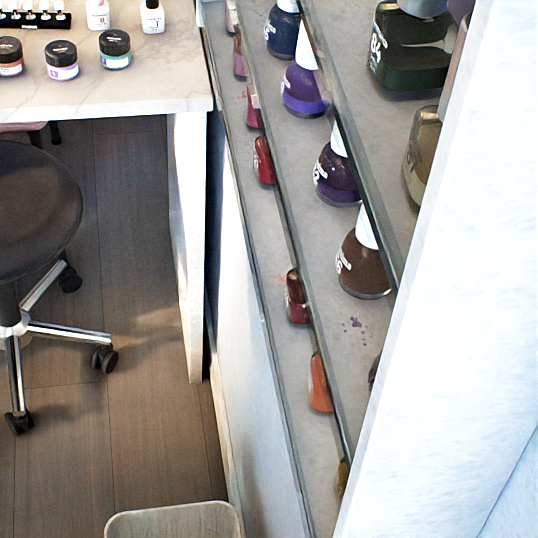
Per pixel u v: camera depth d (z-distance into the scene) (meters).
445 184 0.265
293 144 0.572
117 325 1.950
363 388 0.452
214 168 1.577
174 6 1.425
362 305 0.487
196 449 1.760
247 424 1.407
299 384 0.607
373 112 0.392
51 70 1.272
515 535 0.421
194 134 1.363
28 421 1.739
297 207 0.534
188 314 1.725
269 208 0.716
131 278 2.040
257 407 1.276
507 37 0.227
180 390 1.849
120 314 1.970
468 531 0.457
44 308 1.970
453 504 0.430
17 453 1.733
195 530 1.370
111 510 1.666
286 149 0.568
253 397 1.310
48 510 1.660
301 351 0.625
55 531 1.634
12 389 1.720
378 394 0.353
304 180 0.550
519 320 0.323
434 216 0.275
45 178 1.574
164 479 1.714
